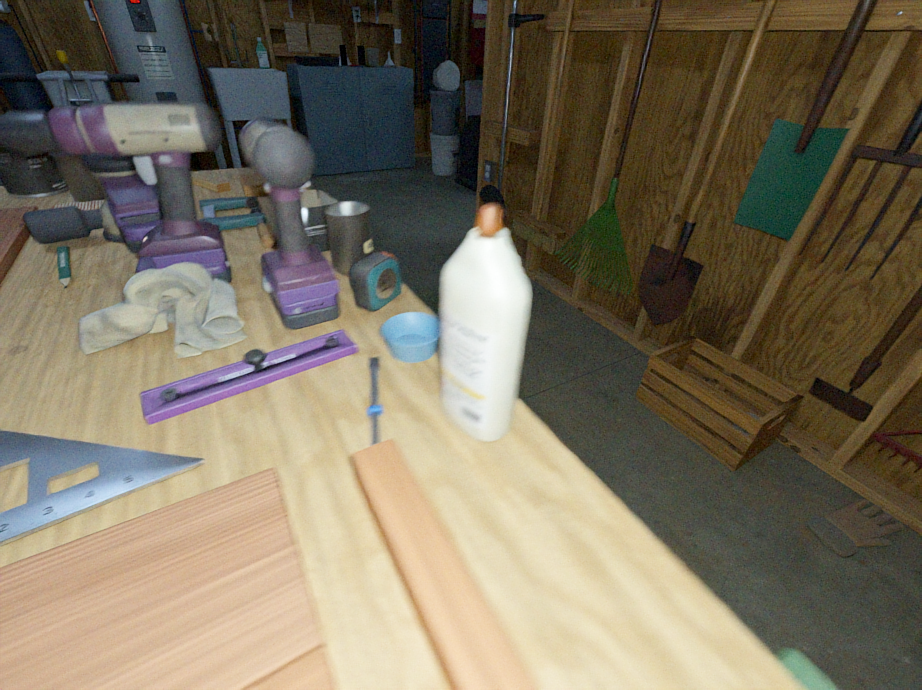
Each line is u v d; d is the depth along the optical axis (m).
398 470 0.335
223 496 0.332
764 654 0.274
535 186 2.222
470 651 0.237
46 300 0.595
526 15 1.998
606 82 1.798
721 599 1.047
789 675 0.280
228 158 4.154
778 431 1.420
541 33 2.030
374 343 0.540
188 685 0.235
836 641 0.981
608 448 1.433
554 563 0.317
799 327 1.415
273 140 0.424
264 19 3.693
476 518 0.345
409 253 2.703
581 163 2.030
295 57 3.808
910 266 1.146
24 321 0.551
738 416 1.302
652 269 1.643
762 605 1.039
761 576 1.098
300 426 0.420
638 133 1.733
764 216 1.269
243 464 0.380
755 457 1.426
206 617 0.262
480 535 0.333
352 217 0.639
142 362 0.492
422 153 5.023
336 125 3.992
